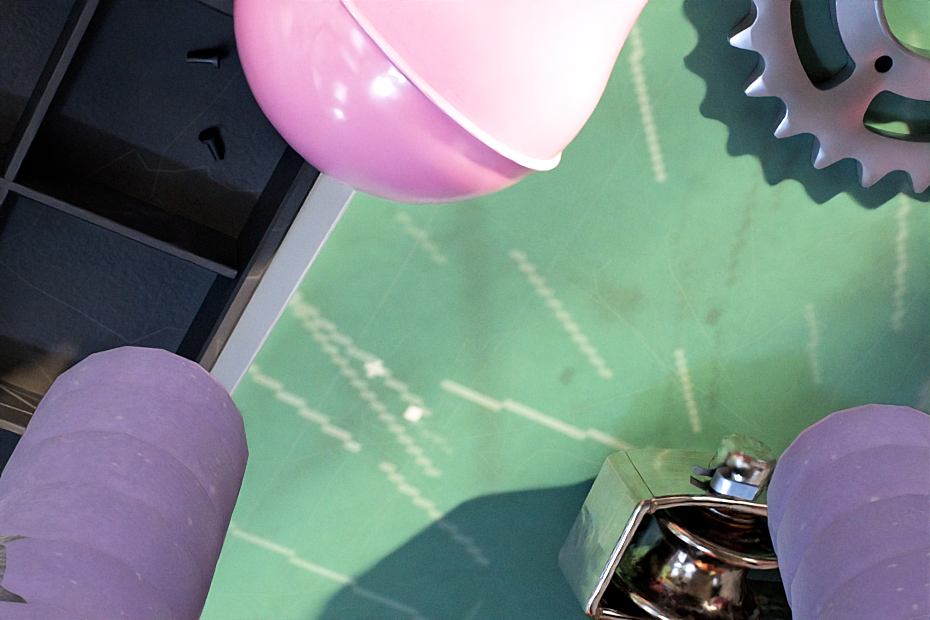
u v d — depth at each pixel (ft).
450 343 1.052
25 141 0.905
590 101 0.800
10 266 0.977
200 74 0.941
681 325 1.067
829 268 1.062
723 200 1.032
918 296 1.079
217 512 0.377
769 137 1.017
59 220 0.969
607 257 1.039
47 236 0.972
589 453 1.100
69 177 0.947
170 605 0.339
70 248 0.977
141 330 1.005
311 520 1.097
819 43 0.995
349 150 0.779
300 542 1.103
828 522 0.372
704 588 1.055
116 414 0.372
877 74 0.993
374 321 1.039
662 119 1.004
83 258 0.981
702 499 1.029
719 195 1.030
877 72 0.992
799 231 1.048
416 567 1.123
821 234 1.051
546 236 1.028
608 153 1.009
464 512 1.108
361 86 0.755
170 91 0.943
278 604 1.122
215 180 0.970
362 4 0.745
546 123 0.781
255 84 0.798
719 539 1.039
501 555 1.127
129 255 0.983
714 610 1.058
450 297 1.038
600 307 1.054
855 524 0.363
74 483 0.348
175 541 0.348
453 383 1.065
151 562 0.338
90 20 0.881
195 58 0.931
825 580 0.358
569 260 1.037
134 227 0.935
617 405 1.087
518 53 0.754
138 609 0.325
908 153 1.018
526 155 0.791
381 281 1.028
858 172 1.028
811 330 1.080
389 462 1.085
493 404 1.075
